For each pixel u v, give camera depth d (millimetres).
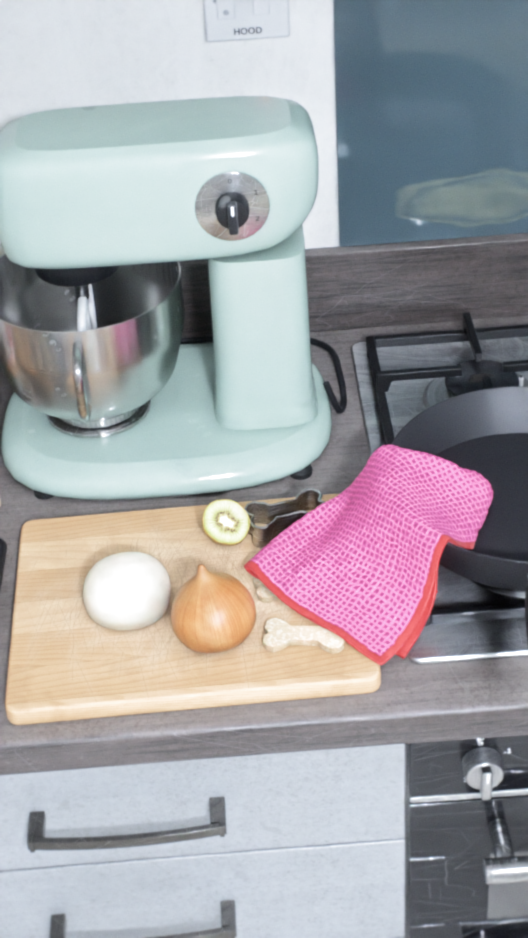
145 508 1516
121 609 1331
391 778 1353
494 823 1385
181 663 1314
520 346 1697
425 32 1561
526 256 1710
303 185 1400
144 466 1514
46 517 1514
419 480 1370
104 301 1625
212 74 1585
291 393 1532
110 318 1631
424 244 1702
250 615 1300
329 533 1402
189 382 1625
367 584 1345
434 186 1666
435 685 1301
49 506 1527
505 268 1718
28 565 1429
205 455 1520
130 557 1357
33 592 1399
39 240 1411
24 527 1475
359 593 1344
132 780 1339
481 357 1618
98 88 1588
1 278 1556
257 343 1495
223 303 1472
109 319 1632
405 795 1401
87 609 1353
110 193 1383
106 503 1526
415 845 1406
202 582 1294
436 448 1469
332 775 1347
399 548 1332
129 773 1333
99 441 1549
